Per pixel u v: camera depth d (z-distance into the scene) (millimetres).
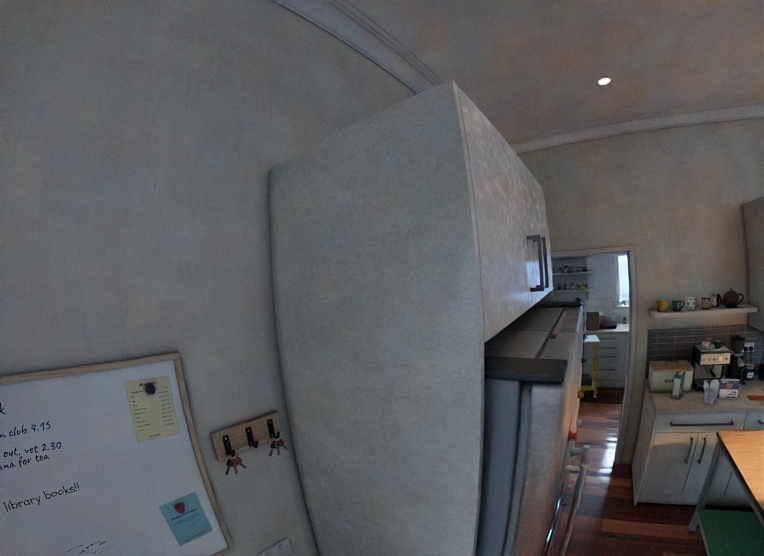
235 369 706
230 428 653
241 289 744
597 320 3667
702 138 1487
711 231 1521
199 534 511
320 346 690
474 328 452
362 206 593
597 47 1120
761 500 474
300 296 733
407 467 538
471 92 1719
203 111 658
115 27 426
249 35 751
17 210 316
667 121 1650
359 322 607
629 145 1916
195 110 639
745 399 1031
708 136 1448
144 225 549
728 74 947
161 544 427
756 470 606
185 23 577
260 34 784
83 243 436
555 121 2052
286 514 742
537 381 419
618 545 1108
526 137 2390
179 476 521
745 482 594
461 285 465
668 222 1763
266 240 815
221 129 703
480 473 448
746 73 869
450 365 479
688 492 1134
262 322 786
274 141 844
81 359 412
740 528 658
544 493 393
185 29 581
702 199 1554
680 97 1355
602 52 1150
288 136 886
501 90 1677
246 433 681
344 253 628
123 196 508
